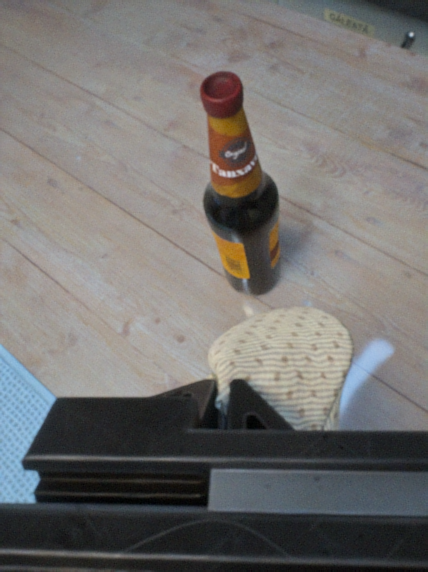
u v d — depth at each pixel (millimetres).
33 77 723
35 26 779
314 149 572
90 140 644
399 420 425
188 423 84
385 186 532
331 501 70
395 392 436
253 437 80
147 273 538
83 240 573
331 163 559
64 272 558
